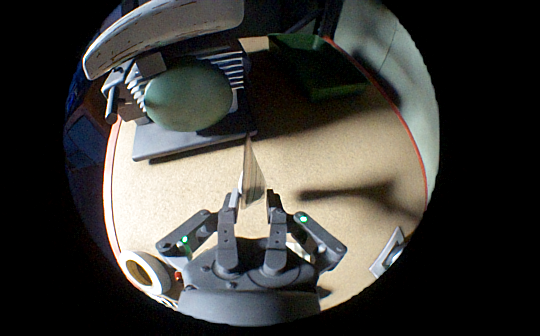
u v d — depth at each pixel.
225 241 0.087
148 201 0.272
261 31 1.326
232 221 0.111
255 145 0.350
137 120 0.310
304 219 0.111
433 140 0.253
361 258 0.202
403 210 0.243
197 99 0.222
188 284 0.051
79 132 0.710
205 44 0.215
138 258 0.164
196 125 0.271
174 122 0.247
